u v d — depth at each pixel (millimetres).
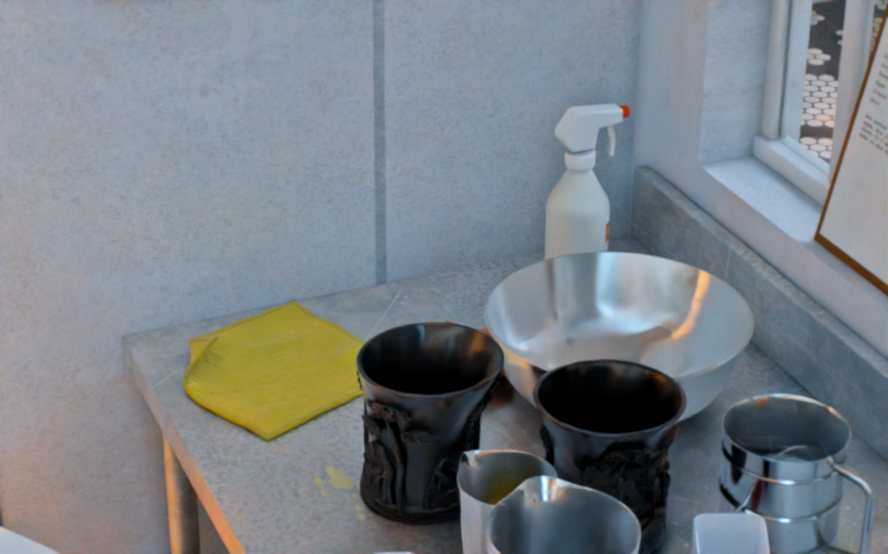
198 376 2342
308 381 2333
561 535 1865
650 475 2009
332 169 2513
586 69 2599
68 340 2469
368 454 2081
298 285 2567
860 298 2224
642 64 2615
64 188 2378
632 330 2384
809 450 2025
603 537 1847
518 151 2612
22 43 2279
